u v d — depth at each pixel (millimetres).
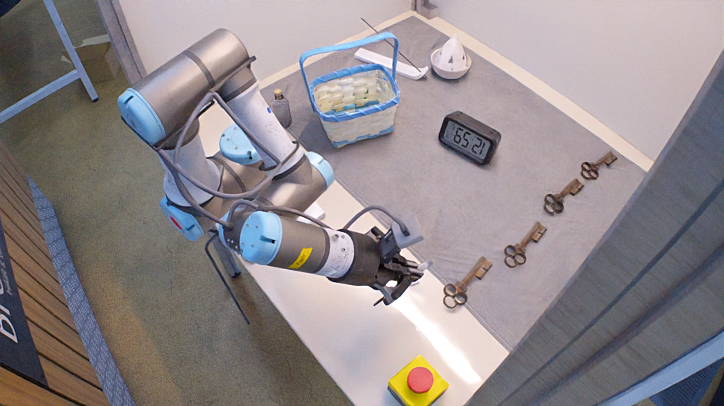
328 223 928
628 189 975
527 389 216
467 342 783
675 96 889
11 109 1896
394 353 774
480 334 791
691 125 77
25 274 1054
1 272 889
